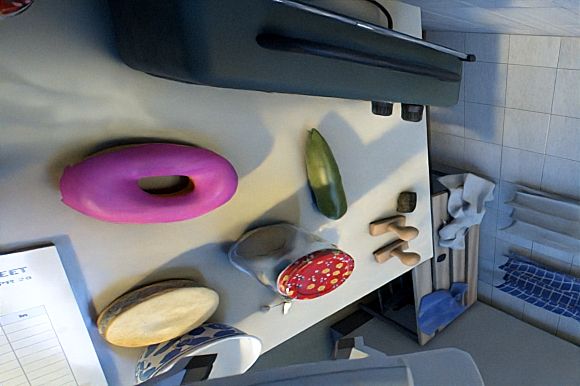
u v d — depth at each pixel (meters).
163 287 0.320
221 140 0.335
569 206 1.179
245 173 0.362
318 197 0.425
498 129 1.243
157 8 0.204
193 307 0.335
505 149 1.265
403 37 0.301
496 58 1.130
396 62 0.275
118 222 0.276
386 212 0.558
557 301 1.323
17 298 0.255
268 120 0.364
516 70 1.112
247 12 0.214
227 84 0.221
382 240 0.571
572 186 1.186
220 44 0.208
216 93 0.319
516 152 1.245
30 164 0.243
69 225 0.269
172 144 0.295
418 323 1.255
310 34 0.250
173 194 0.304
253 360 0.371
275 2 0.226
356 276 0.548
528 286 1.405
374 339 1.367
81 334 0.291
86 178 0.248
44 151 0.247
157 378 0.151
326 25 0.257
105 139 0.270
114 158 0.257
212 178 0.313
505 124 1.219
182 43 0.201
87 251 0.282
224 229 0.363
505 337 1.442
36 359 0.273
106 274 0.296
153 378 0.151
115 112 0.269
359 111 0.454
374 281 0.588
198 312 0.339
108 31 0.253
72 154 0.258
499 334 1.455
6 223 0.243
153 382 0.148
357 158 0.475
